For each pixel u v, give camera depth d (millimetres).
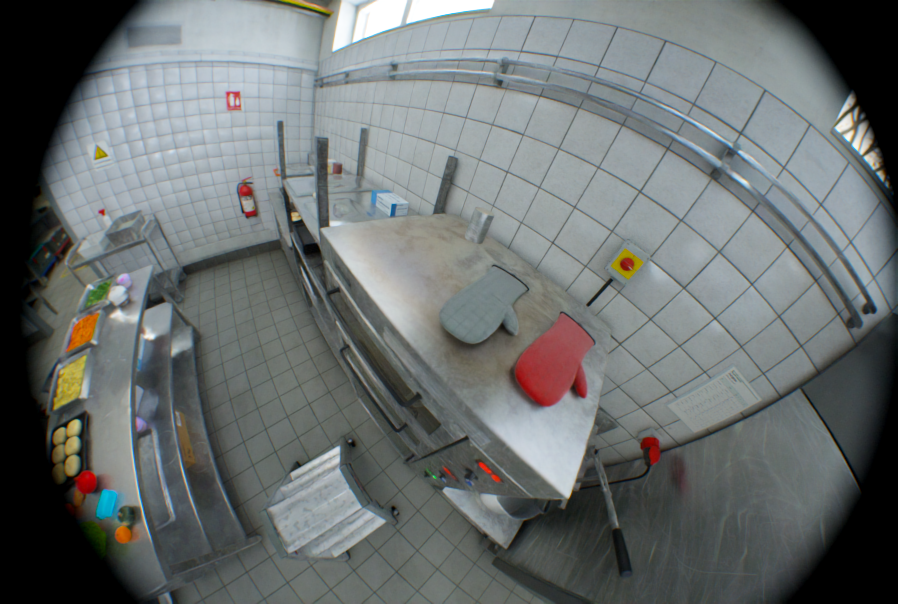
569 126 502
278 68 1033
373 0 738
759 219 250
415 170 1004
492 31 457
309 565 614
